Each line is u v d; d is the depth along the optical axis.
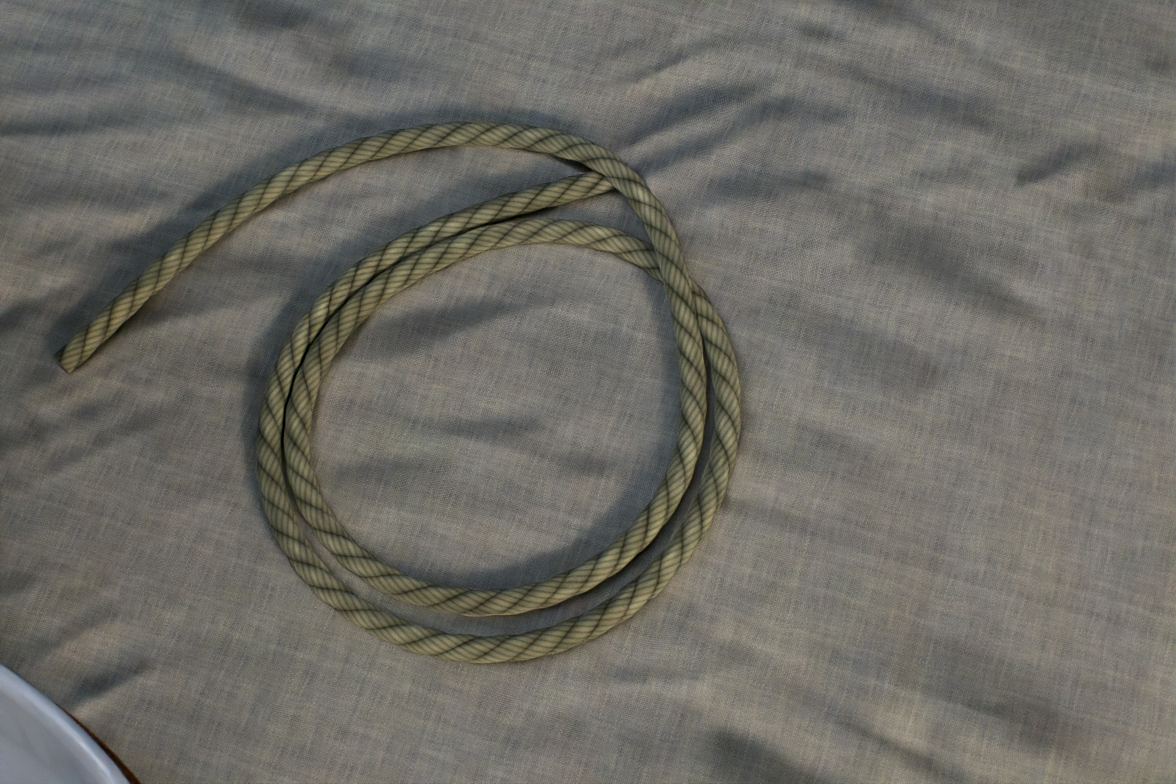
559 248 0.683
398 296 0.680
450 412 0.661
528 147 0.693
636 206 0.670
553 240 0.680
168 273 0.682
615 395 0.660
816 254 0.676
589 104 0.705
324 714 0.623
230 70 0.721
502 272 0.681
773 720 0.613
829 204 0.683
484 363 0.668
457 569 0.639
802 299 0.669
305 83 0.716
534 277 0.679
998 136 0.689
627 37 0.715
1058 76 0.697
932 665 0.617
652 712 0.617
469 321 0.674
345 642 0.632
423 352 0.671
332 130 0.708
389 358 0.671
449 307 0.677
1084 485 0.637
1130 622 0.618
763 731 0.612
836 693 0.615
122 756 0.622
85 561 0.649
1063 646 0.617
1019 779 0.601
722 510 0.641
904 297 0.667
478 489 0.650
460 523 0.646
